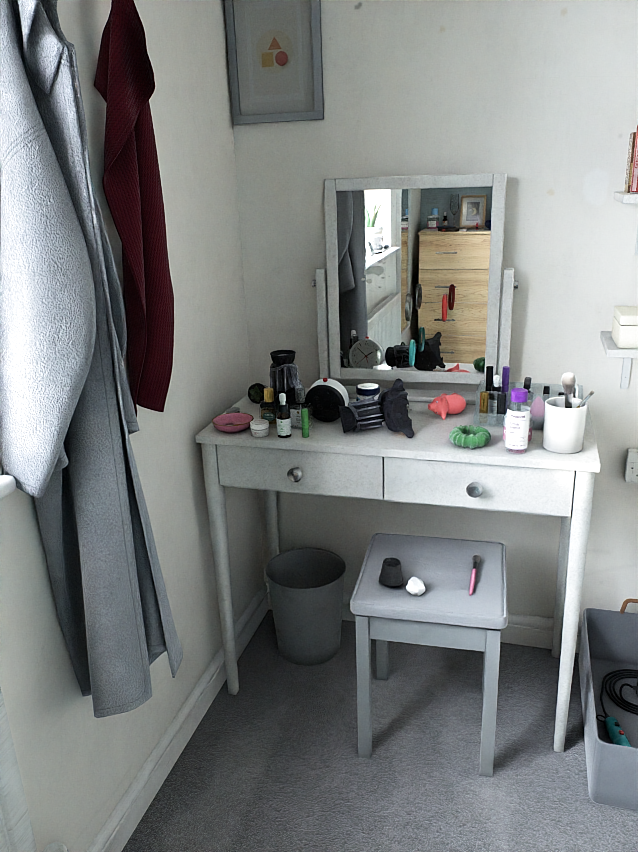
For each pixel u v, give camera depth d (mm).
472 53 1662
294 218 1905
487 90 1678
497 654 1549
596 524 1951
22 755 1205
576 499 1502
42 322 1019
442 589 1606
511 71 1652
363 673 1646
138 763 1591
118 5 1201
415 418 1755
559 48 1611
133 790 1554
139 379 1420
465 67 1675
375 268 1829
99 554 1174
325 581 2172
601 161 1661
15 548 1156
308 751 1757
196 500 1795
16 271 999
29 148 971
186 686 1805
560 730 1706
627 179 1581
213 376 1848
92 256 1057
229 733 1822
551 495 1514
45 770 1268
